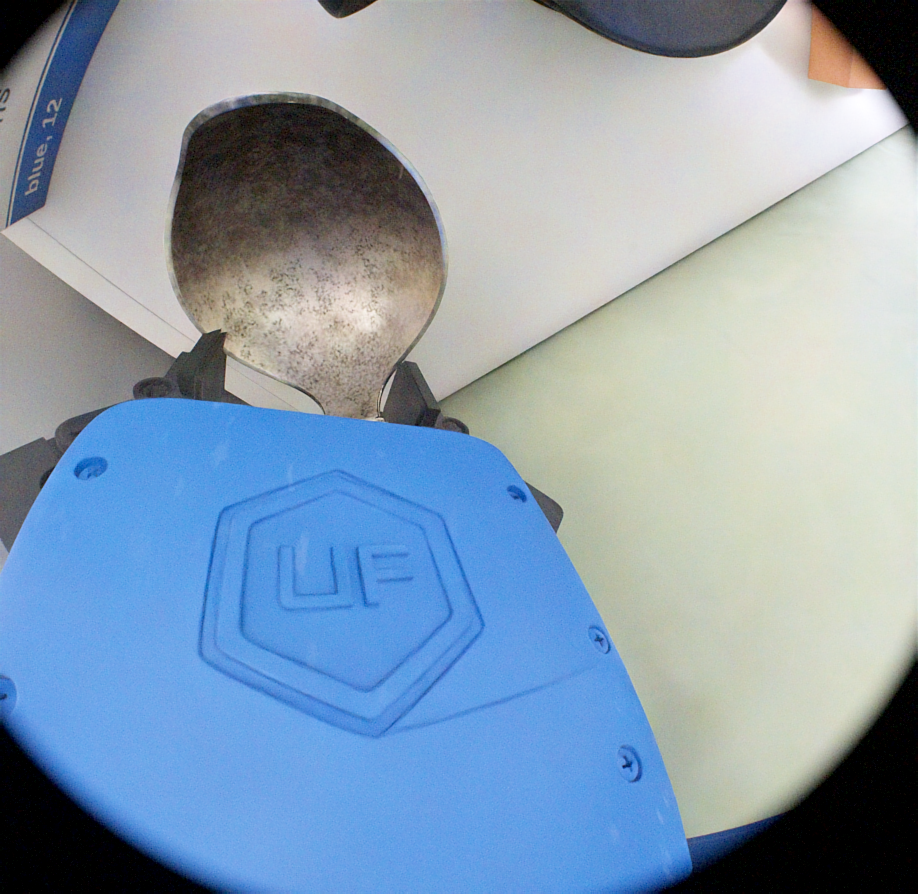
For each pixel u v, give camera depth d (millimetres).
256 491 51
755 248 156
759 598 90
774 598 87
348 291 144
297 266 134
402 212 114
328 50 85
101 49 62
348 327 147
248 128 75
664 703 88
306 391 135
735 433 122
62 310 162
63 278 108
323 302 144
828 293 121
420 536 57
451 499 67
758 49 93
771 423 116
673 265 181
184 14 65
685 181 142
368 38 85
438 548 55
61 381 148
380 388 137
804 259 136
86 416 69
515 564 58
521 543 64
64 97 63
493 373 212
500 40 92
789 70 99
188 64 76
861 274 113
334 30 81
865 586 70
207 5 65
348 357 145
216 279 112
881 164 122
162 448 51
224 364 124
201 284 106
